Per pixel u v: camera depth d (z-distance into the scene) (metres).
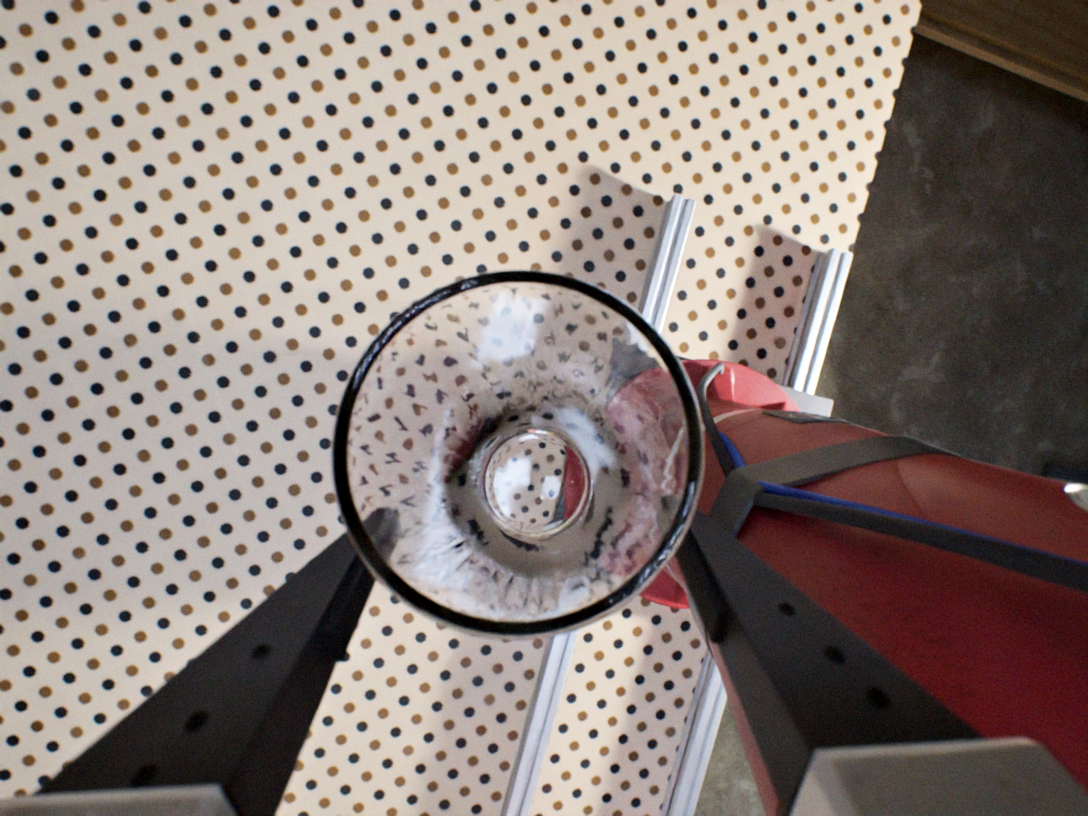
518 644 0.392
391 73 0.354
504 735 0.396
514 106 0.366
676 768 0.408
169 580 0.357
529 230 0.373
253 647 0.068
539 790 0.402
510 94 0.365
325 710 0.377
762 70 0.387
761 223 0.395
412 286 0.365
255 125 0.345
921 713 0.057
